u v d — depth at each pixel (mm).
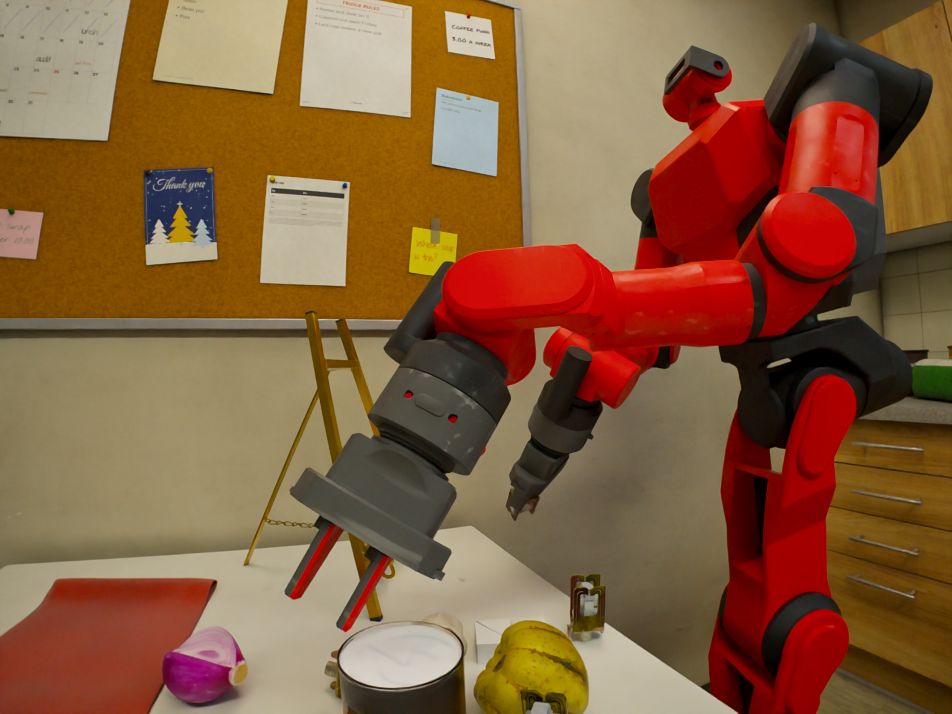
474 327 358
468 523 954
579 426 648
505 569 703
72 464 677
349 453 331
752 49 1422
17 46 637
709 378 1236
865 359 625
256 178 805
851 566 1257
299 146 837
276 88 820
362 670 276
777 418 620
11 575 570
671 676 412
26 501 644
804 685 557
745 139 543
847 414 589
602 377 609
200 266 765
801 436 588
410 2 932
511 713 318
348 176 873
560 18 1102
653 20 1235
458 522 946
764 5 1481
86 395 692
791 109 463
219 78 776
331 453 590
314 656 458
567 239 1073
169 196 743
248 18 797
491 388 350
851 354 621
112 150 705
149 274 730
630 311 366
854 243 330
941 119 1195
